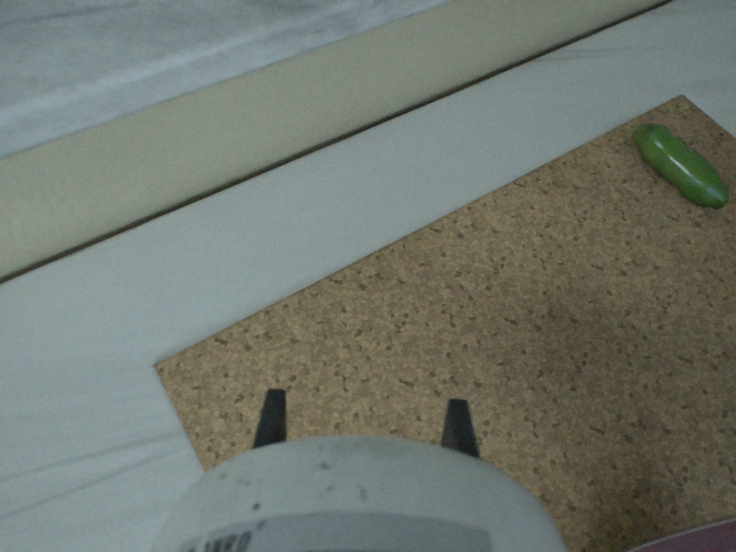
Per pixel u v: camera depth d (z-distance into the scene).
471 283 0.277
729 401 0.257
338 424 0.236
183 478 0.223
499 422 0.243
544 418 0.245
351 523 0.074
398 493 0.080
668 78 0.375
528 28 0.351
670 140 0.310
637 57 0.383
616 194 0.315
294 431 0.233
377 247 0.286
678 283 0.288
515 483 0.093
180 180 0.280
